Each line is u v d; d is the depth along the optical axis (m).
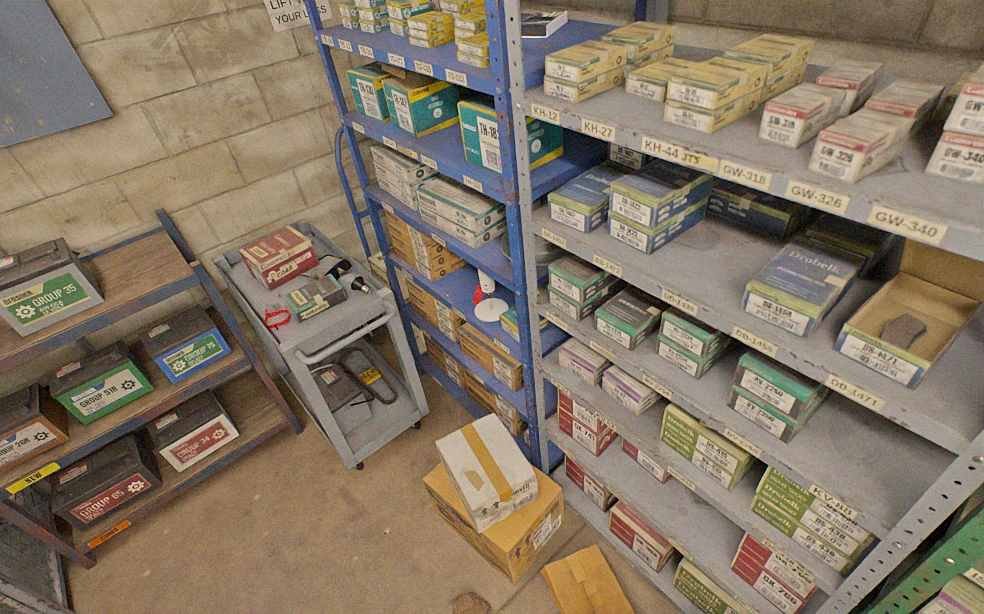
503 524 1.684
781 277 0.846
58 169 1.705
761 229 1.046
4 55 1.468
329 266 2.030
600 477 1.574
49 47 1.520
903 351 0.710
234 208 2.136
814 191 0.653
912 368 0.710
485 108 1.205
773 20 1.011
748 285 0.844
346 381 2.172
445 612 1.744
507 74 1.000
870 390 0.734
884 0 0.868
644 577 1.696
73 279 1.562
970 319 0.765
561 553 1.855
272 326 1.767
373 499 2.090
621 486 1.545
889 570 0.866
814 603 1.263
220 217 2.116
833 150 0.637
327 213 2.429
